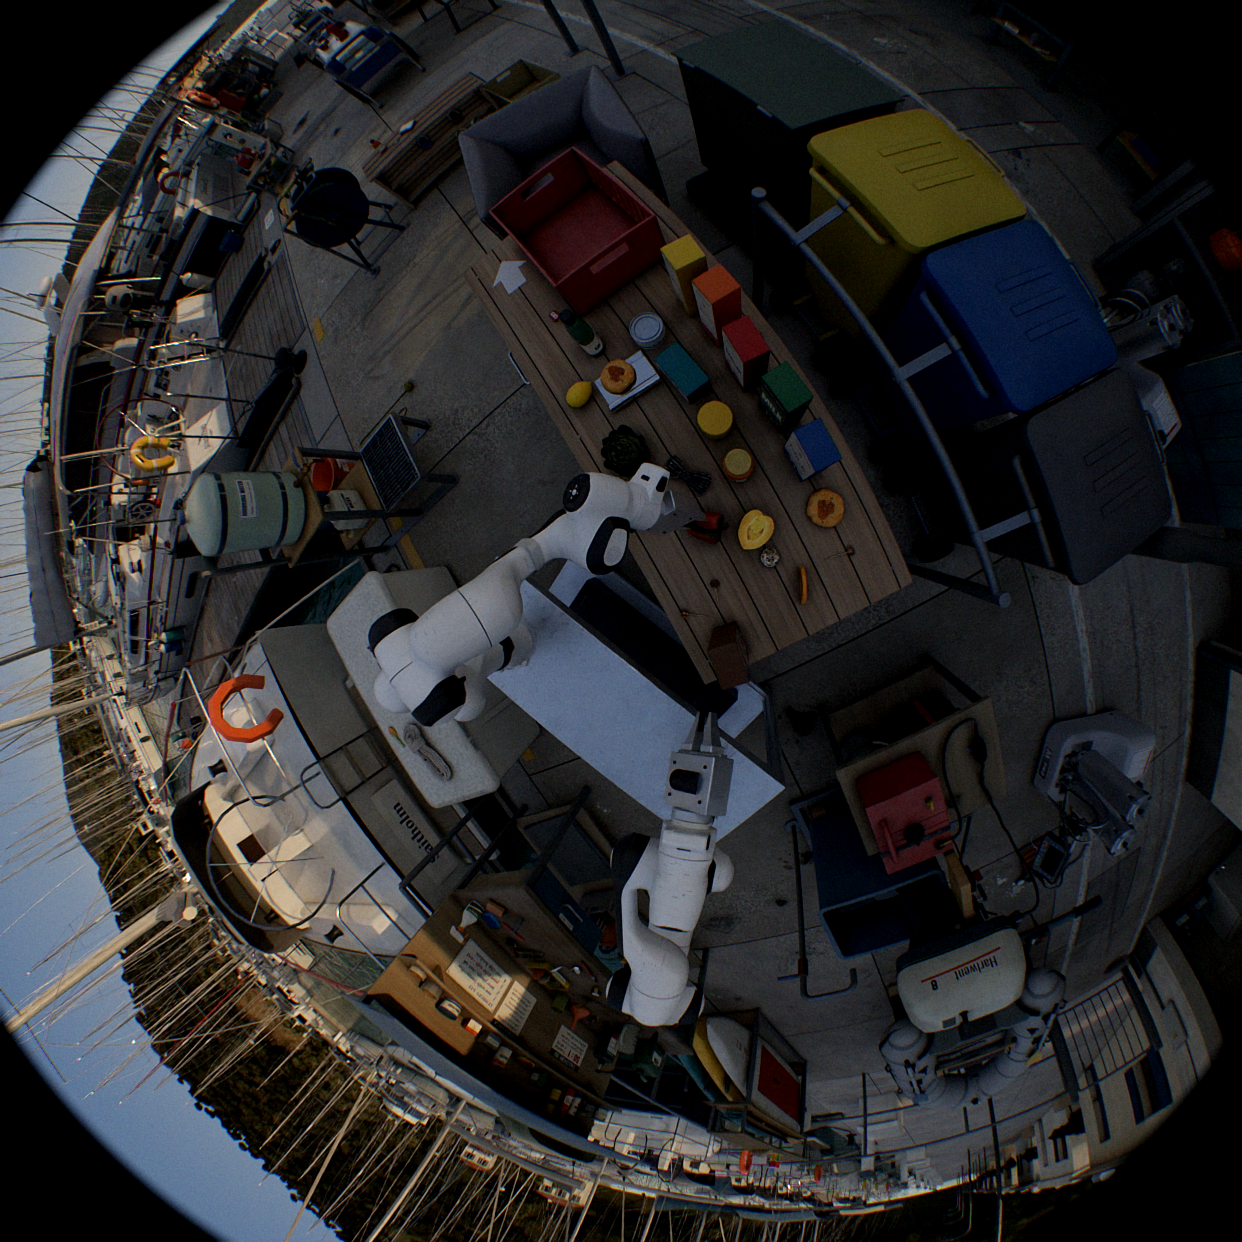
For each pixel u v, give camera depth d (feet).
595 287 2.684
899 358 3.330
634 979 1.901
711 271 2.038
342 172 4.018
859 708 5.337
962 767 3.719
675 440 3.096
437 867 9.182
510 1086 4.020
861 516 2.814
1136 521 1.720
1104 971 4.504
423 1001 4.115
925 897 3.914
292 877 11.534
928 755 3.830
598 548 2.213
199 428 8.391
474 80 3.154
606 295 2.850
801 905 4.804
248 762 8.655
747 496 3.047
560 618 3.928
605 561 2.275
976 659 4.995
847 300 2.523
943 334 2.186
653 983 1.820
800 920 4.548
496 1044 4.166
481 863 6.556
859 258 2.682
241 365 8.293
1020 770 5.029
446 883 9.180
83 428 8.812
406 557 7.623
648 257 2.572
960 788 3.773
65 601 8.875
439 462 6.896
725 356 2.664
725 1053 6.507
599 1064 5.523
